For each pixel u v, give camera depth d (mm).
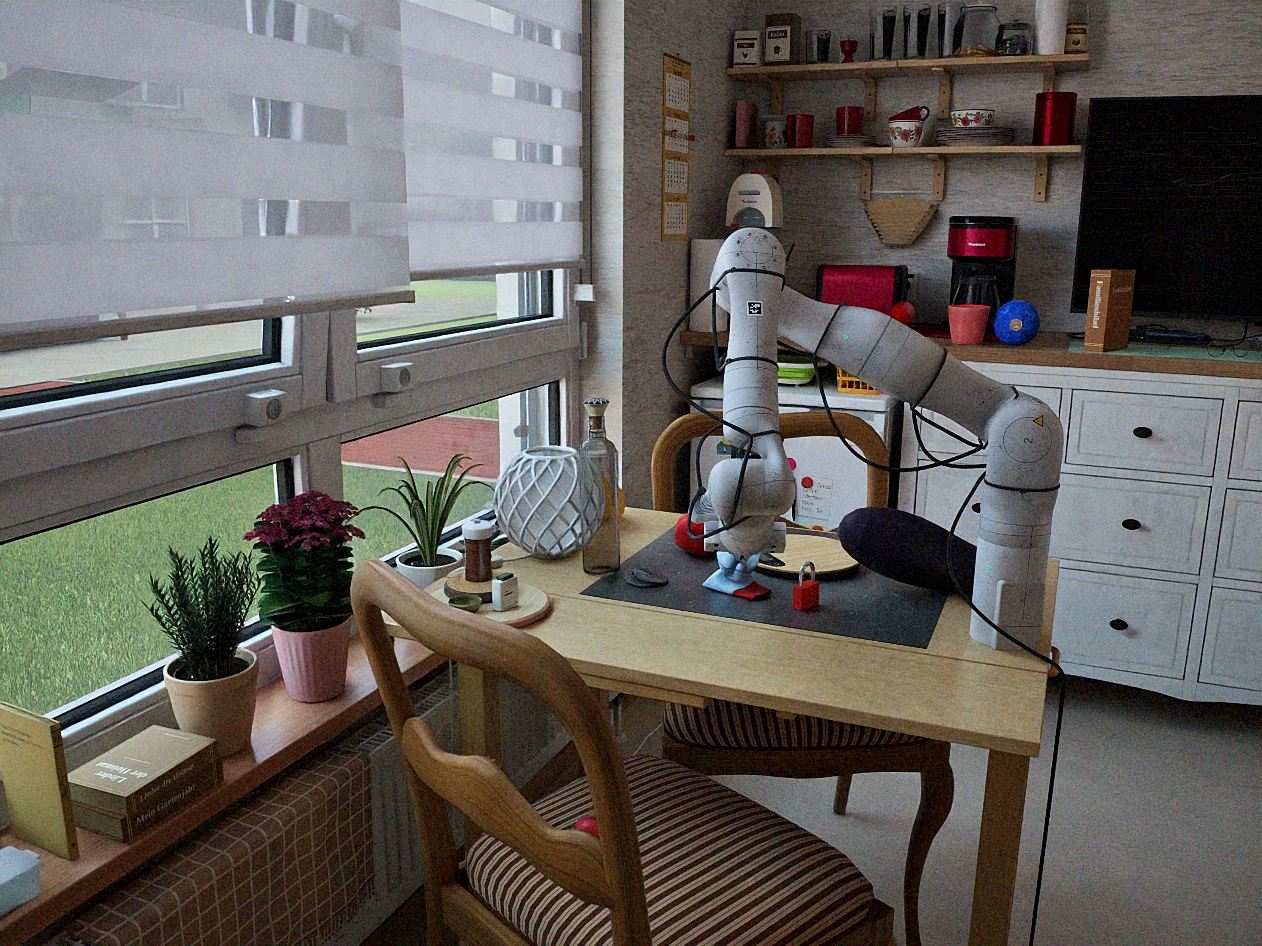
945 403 1389
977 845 2214
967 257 2848
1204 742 2656
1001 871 1400
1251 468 2468
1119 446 2574
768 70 3038
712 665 1330
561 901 1263
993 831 1392
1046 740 2671
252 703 1485
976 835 2251
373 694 1686
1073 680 3026
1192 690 2627
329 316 1738
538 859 1098
